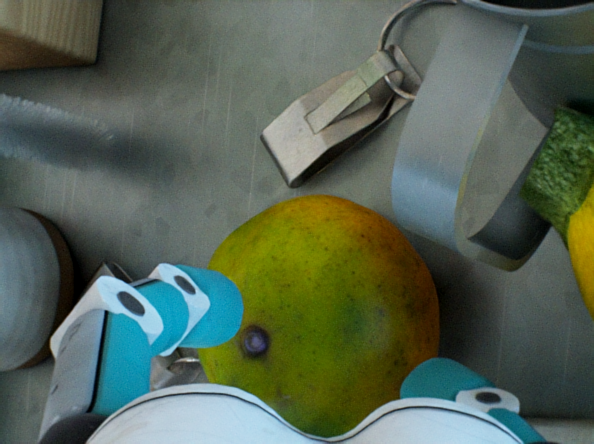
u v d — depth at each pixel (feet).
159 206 1.243
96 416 0.519
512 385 1.012
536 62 0.737
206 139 1.221
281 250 0.925
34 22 1.198
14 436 1.320
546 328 1.002
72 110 1.328
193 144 1.229
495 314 1.029
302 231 0.935
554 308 1.001
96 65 1.317
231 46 1.218
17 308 1.176
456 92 0.630
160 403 0.456
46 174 1.338
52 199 1.328
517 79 0.860
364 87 1.075
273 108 1.181
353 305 0.900
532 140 1.030
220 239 1.196
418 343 0.924
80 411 0.527
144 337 0.640
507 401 0.792
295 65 1.173
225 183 1.201
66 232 1.310
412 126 0.641
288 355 0.904
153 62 1.272
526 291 1.016
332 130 1.099
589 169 0.781
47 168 1.338
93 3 1.298
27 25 1.187
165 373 1.153
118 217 1.271
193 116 1.233
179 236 1.224
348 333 0.896
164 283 0.748
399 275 0.924
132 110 1.279
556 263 1.005
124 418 0.456
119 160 1.281
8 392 1.332
